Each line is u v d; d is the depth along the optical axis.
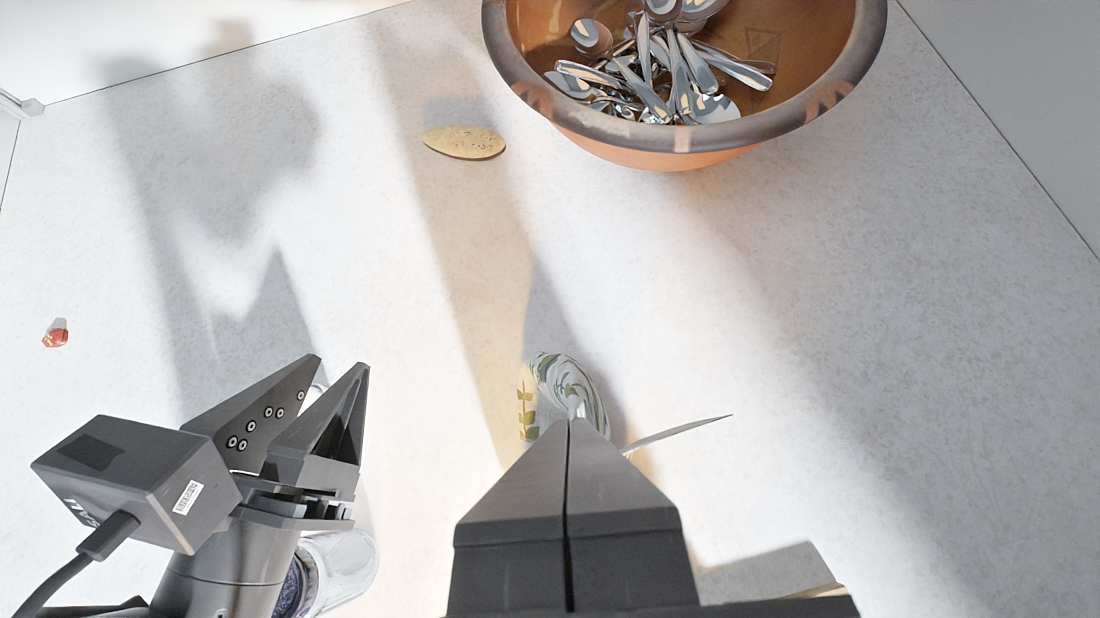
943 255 0.509
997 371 0.462
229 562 0.251
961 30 0.567
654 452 0.468
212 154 0.669
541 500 0.115
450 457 0.487
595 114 0.419
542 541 0.103
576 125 0.421
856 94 0.594
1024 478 0.428
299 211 0.618
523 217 0.580
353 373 0.332
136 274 0.609
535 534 0.103
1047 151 0.511
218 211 0.632
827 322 0.496
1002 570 0.405
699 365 0.494
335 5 0.718
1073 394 0.448
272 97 0.697
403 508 0.474
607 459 0.139
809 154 0.570
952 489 0.430
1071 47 0.464
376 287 0.566
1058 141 0.498
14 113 0.724
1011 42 0.516
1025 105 0.520
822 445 0.455
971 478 0.432
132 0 0.644
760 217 0.547
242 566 0.254
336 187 0.626
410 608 0.441
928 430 0.450
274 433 0.322
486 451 0.485
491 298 0.546
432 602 0.441
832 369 0.479
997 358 0.466
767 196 0.556
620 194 0.577
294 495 0.272
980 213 0.521
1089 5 0.441
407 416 0.507
